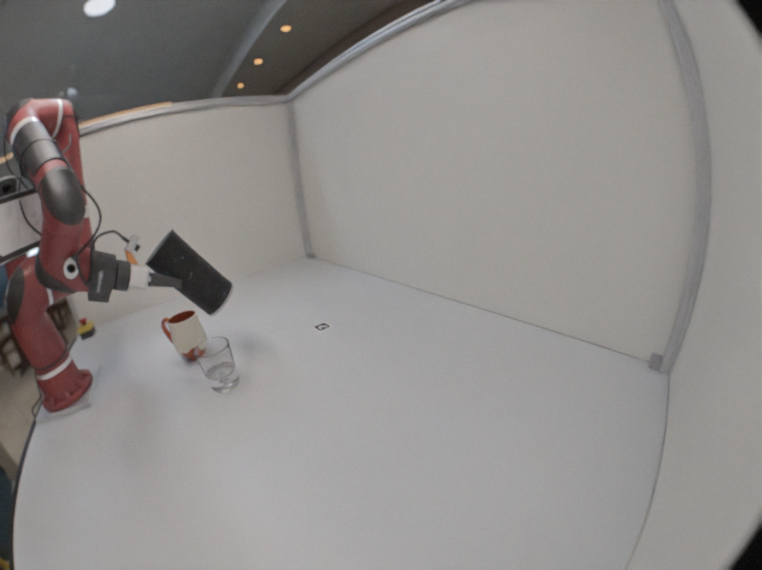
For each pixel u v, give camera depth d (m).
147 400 0.497
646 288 0.399
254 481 0.336
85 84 1.340
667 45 0.175
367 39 0.735
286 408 0.492
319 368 0.608
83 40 0.787
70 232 0.284
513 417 0.402
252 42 1.651
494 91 0.543
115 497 0.246
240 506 0.291
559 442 0.327
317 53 2.090
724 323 0.149
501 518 0.244
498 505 0.264
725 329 0.143
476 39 0.510
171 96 2.618
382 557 0.224
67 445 0.306
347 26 1.650
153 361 0.655
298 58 2.131
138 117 0.841
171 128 0.972
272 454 0.388
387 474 0.344
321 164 1.228
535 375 0.485
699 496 0.066
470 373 0.532
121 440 0.370
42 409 0.360
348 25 1.636
